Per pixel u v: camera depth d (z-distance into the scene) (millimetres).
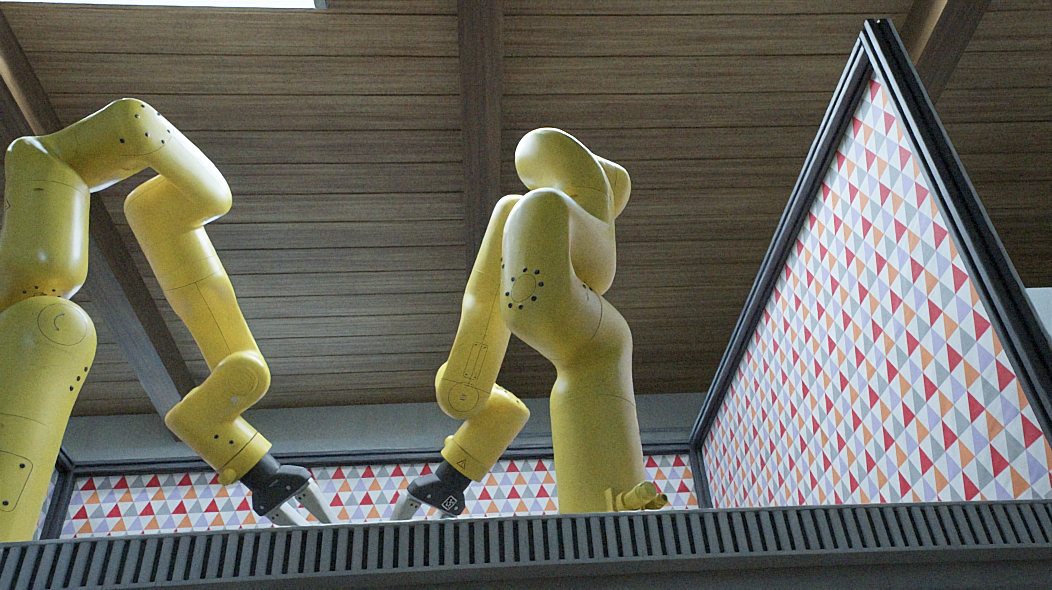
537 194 1029
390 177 2947
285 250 3202
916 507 790
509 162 2932
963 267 1101
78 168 1121
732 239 3343
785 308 1686
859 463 1390
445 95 2691
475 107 2542
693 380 4148
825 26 2593
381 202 3039
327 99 2670
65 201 1037
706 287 3569
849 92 1355
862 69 1330
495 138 2643
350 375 3896
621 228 3240
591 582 768
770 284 1735
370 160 2880
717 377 2039
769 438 1785
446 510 1336
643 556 742
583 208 1092
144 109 1124
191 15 2416
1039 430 967
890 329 1284
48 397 914
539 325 944
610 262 1070
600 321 988
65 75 2545
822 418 1525
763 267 1720
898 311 1260
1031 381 942
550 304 939
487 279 1276
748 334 1871
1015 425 1007
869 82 1339
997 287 992
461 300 3518
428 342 3737
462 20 2308
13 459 862
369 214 3083
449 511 1341
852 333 1405
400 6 2434
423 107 2720
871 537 769
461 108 2542
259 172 2889
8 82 2390
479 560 731
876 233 1321
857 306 1386
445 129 2803
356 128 2768
